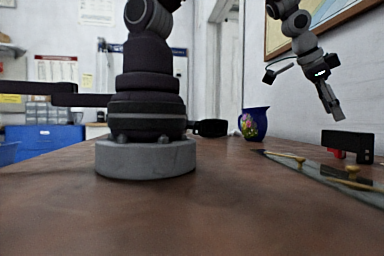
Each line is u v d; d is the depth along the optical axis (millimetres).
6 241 136
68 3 2803
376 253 129
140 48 298
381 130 485
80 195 212
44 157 401
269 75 423
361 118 530
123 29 2925
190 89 3106
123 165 263
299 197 215
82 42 2846
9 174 286
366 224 164
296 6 351
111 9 2889
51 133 2386
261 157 430
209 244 133
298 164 335
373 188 232
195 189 235
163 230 149
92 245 131
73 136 2424
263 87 1022
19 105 2729
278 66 895
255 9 1114
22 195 212
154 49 301
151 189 233
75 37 2830
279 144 646
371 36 511
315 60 367
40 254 123
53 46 2791
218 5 1888
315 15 660
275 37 882
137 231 147
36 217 167
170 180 267
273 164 366
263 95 1022
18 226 154
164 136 291
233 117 2257
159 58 306
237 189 236
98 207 185
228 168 334
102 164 278
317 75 367
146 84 288
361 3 516
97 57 2849
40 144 2372
